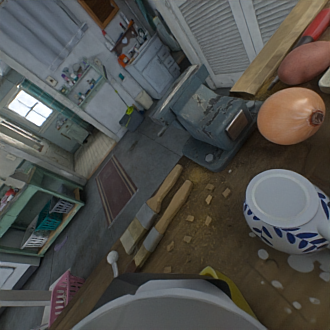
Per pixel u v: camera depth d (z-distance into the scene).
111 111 3.048
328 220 0.135
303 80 0.269
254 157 0.277
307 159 0.225
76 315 0.356
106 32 2.597
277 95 0.217
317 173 0.210
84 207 2.750
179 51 3.804
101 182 2.815
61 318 0.381
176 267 0.266
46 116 4.806
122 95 3.042
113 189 2.408
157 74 2.740
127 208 1.950
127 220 1.833
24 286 2.660
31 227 3.052
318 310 0.155
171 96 0.324
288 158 0.241
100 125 3.023
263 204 0.147
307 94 0.201
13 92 4.251
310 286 0.166
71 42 2.379
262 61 0.366
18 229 2.942
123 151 2.898
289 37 0.354
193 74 0.311
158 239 0.308
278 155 0.253
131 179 2.233
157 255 0.301
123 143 3.092
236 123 0.274
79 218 2.656
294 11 0.384
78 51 2.514
